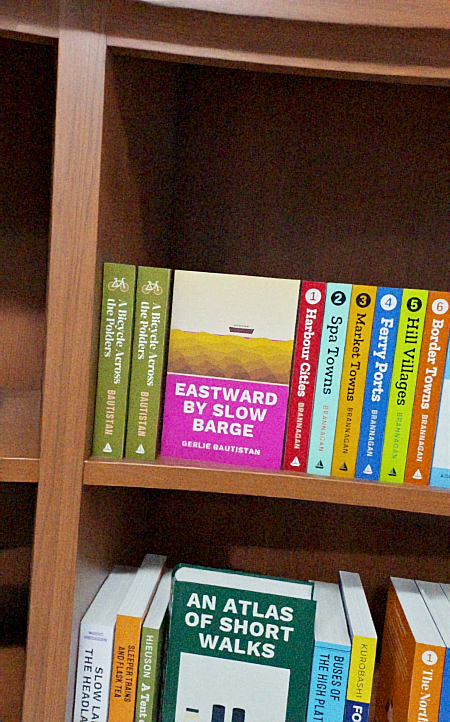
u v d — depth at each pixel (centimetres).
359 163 83.9
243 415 59.5
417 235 84.1
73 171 53.3
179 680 64.4
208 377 59.5
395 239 84.5
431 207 83.5
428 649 61.7
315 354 58.3
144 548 94.2
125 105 59.6
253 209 86.3
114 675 62.5
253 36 52.9
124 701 62.7
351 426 59.1
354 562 90.7
